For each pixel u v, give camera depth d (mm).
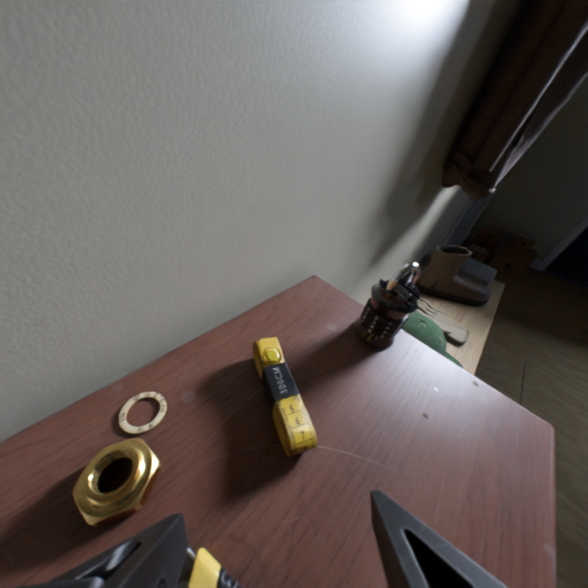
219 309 273
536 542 161
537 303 2034
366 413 210
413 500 167
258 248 265
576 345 1678
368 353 261
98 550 128
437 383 246
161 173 156
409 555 76
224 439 177
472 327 901
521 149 544
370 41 224
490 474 188
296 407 181
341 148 277
